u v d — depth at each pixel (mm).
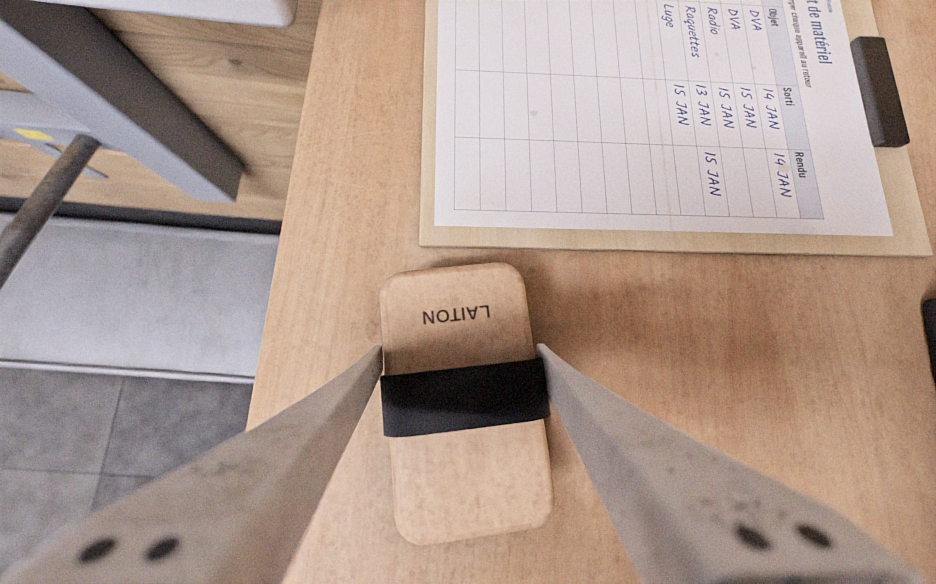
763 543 57
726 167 222
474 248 208
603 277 209
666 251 212
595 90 227
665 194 216
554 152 217
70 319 1037
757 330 209
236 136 624
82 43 397
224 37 426
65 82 397
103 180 835
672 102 229
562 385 128
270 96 519
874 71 234
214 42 437
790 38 243
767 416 200
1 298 1036
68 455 977
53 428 986
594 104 225
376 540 177
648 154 221
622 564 182
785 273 216
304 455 85
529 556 180
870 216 222
